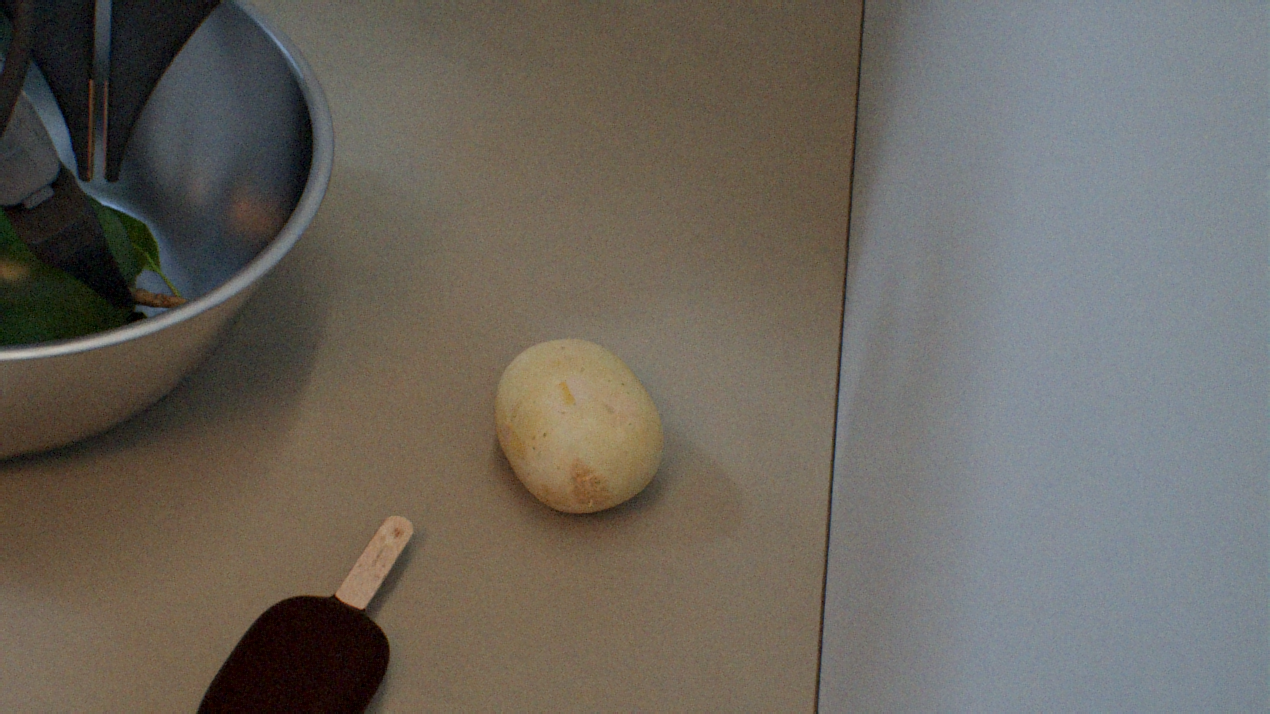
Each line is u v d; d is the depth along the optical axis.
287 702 0.846
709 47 1.214
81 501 0.929
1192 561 0.455
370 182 1.095
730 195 1.131
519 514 0.962
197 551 0.921
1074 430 0.576
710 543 0.967
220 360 0.997
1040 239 0.664
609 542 0.959
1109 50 0.623
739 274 1.090
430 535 0.946
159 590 0.904
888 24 1.136
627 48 1.202
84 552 0.911
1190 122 0.524
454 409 0.999
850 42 1.237
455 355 1.022
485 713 0.887
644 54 1.200
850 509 0.934
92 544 0.915
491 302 1.050
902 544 0.794
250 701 0.843
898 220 0.963
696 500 0.984
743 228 1.114
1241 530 0.428
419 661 0.900
